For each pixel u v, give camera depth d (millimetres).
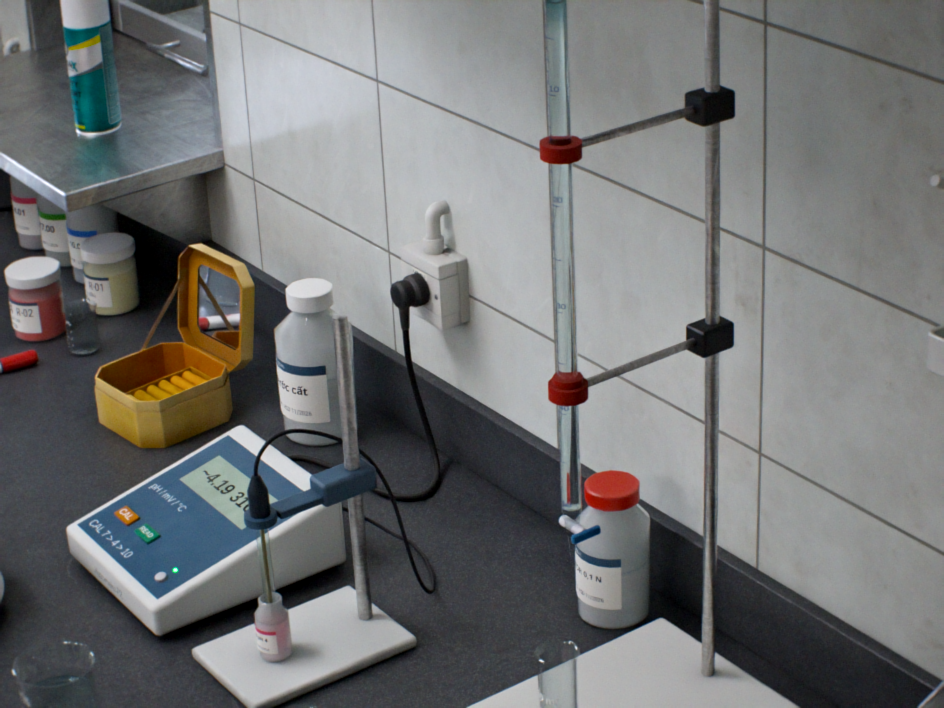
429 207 2116
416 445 2267
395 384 2294
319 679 1854
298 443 2283
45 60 2899
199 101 2687
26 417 2371
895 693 1717
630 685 1803
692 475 1902
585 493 1887
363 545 1900
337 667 1867
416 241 2193
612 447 1999
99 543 2024
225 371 2335
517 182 1997
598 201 1895
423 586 1944
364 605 1928
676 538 1925
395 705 1830
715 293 1638
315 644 1903
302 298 2209
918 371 1601
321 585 2017
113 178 2445
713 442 1700
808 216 1656
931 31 1475
